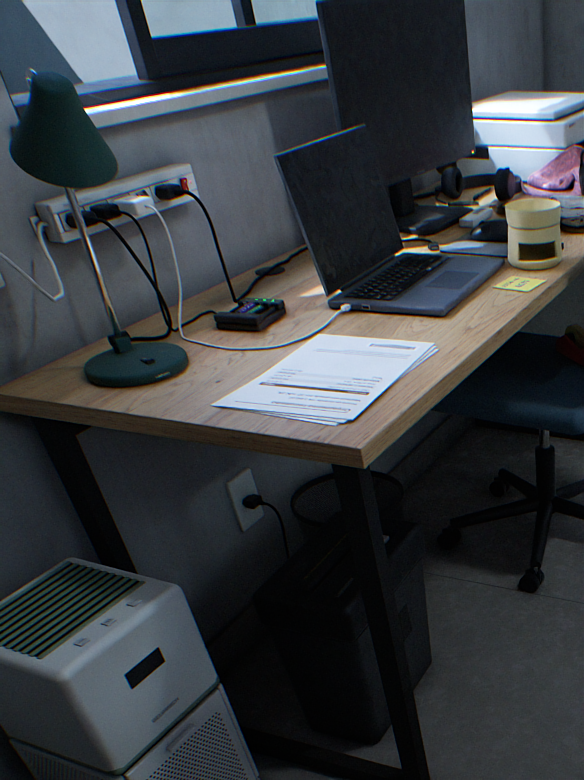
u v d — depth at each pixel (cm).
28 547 133.6
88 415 116.5
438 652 189.0
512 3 249.2
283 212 173.7
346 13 152.5
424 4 171.9
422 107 180.0
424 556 219.7
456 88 189.6
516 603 202.6
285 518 196.4
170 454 158.1
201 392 118.5
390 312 143.6
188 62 147.9
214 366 126.2
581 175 203.0
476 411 184.1
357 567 121.4
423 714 173.5
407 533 160.3
